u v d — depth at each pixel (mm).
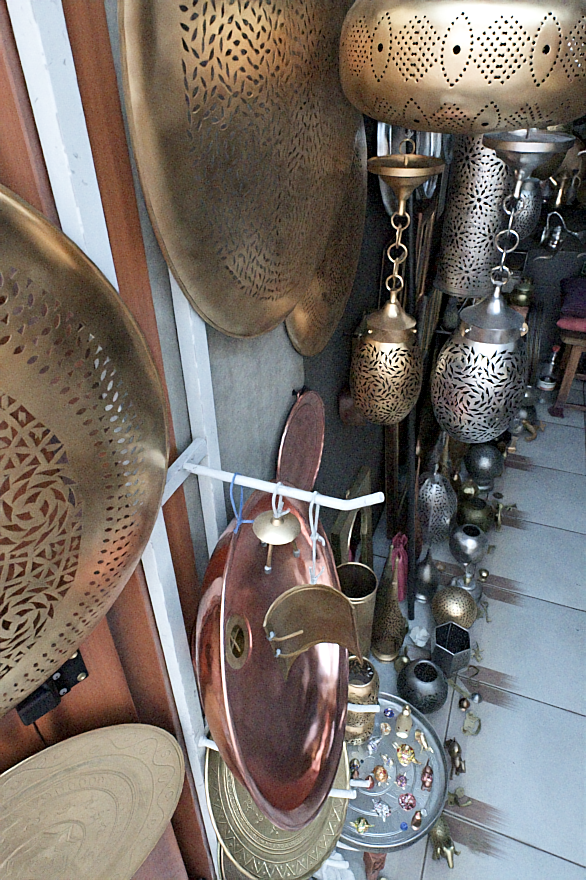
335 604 690
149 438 502
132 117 429
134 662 751
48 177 407
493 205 959
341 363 1280
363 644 1499
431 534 2286
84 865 779
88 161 411
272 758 773
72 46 403
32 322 476
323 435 1184
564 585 2070
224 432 773
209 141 490
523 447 2756
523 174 803
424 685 1604
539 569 2133
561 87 511
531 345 2905
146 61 419
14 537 416
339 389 1311
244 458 858
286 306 782
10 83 366
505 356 917
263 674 849
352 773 1142
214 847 1071
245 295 644
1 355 362
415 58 513
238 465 842
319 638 769
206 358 637
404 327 1013
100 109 440
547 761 1575
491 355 916
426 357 2770
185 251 525
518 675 1784
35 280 374
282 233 664
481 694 1734
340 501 582
